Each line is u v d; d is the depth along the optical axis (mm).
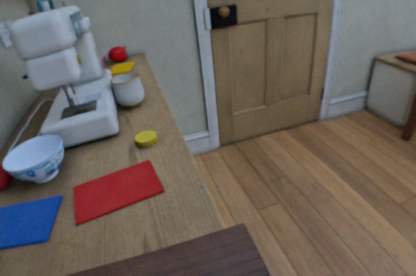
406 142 1524
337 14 1435
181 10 1235
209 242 214
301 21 1431
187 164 465
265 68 1544
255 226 1195
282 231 1150
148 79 912
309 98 1750
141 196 406
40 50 443
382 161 1420
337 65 1656
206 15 1257
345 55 1627
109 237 351
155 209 384
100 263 318
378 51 1678
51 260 329
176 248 213
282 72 1591
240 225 224
